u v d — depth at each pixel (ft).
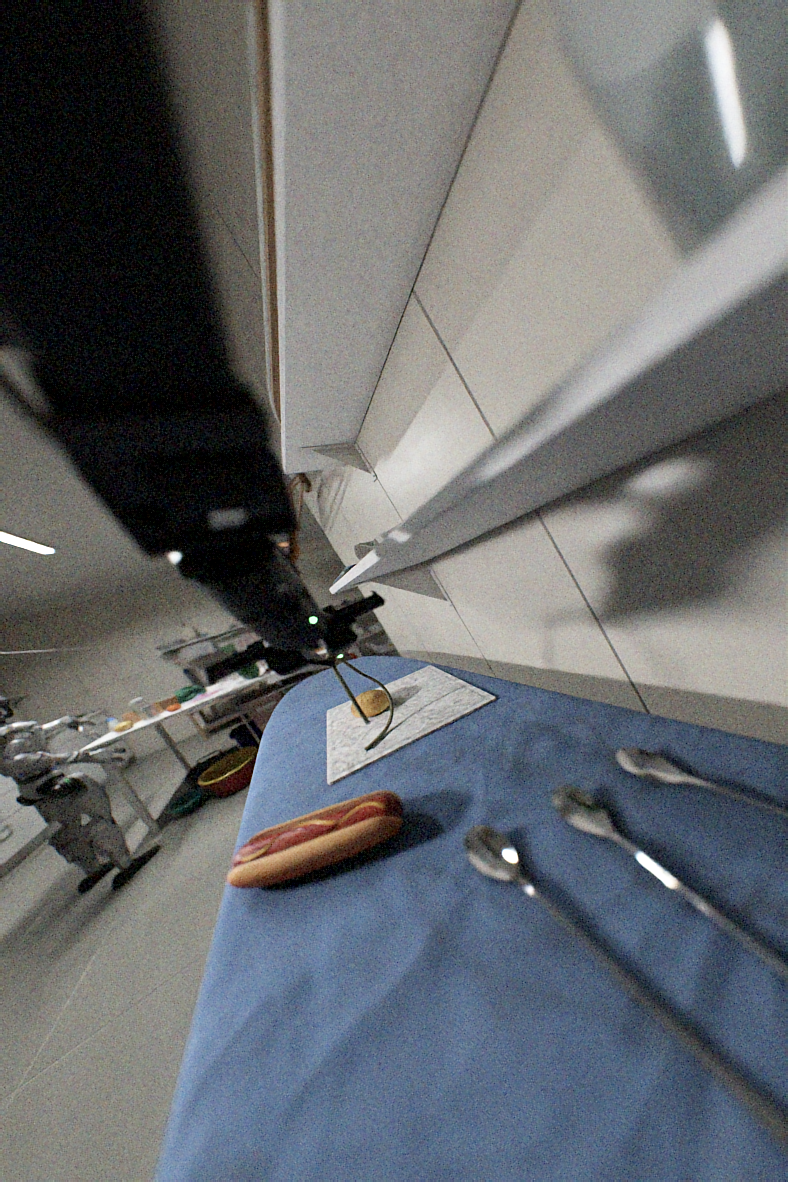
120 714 10.742
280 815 0.958
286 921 0.606
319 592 14.180
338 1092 0.370
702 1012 0.337
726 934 0.388
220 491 0.388
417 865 0.630
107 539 7.289
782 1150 0.257
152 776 8.477
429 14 0.581
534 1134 0.301
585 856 0.536
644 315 0.256
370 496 2.286
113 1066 2.288
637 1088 0.306
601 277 0.713
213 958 0.588
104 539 7.238
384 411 1.621
